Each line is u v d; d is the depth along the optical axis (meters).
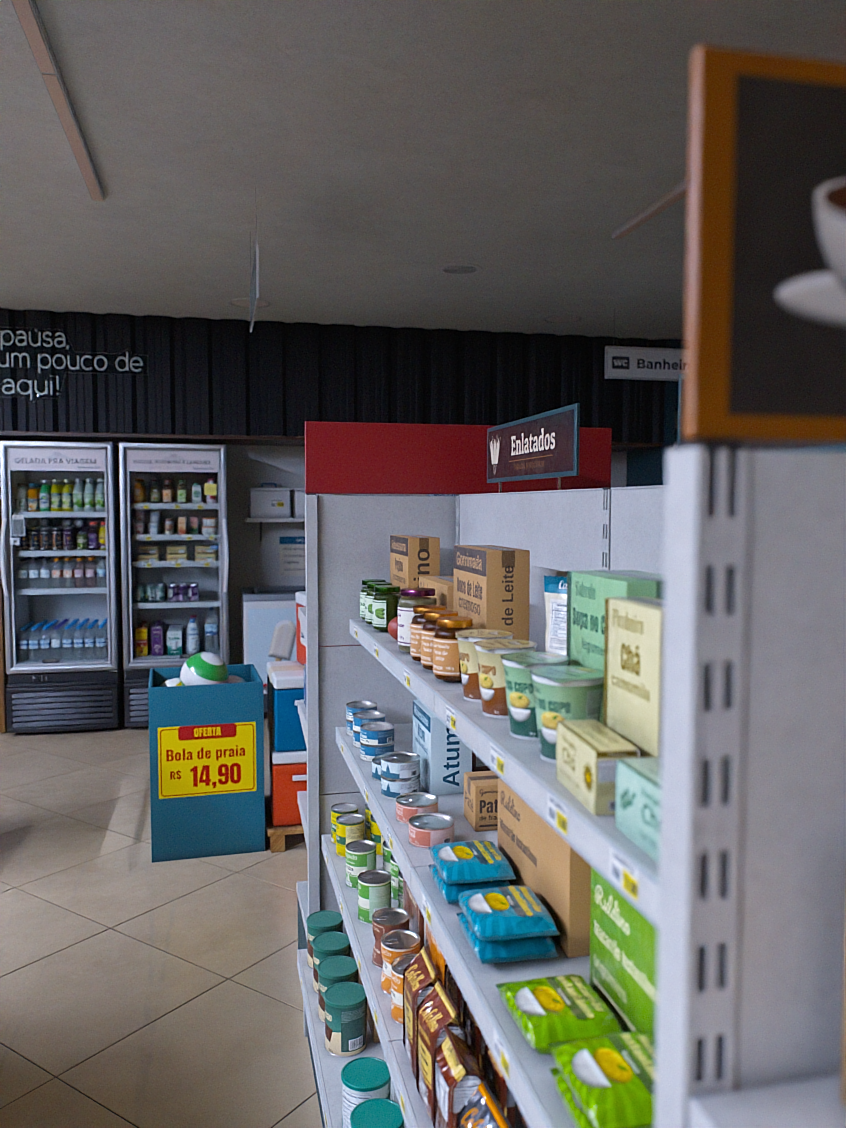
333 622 2.529
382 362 6.329
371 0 2.256
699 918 0.477
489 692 1.332
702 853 0.509
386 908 1.850
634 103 2.829
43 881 3.614
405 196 3.679
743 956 0.486
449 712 1.424
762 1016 0.491
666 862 0.496
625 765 0.859
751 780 0.481
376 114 2.910
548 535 1.856
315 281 5.072
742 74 0.457
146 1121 2.208
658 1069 0.509
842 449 1.017
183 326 6.035
